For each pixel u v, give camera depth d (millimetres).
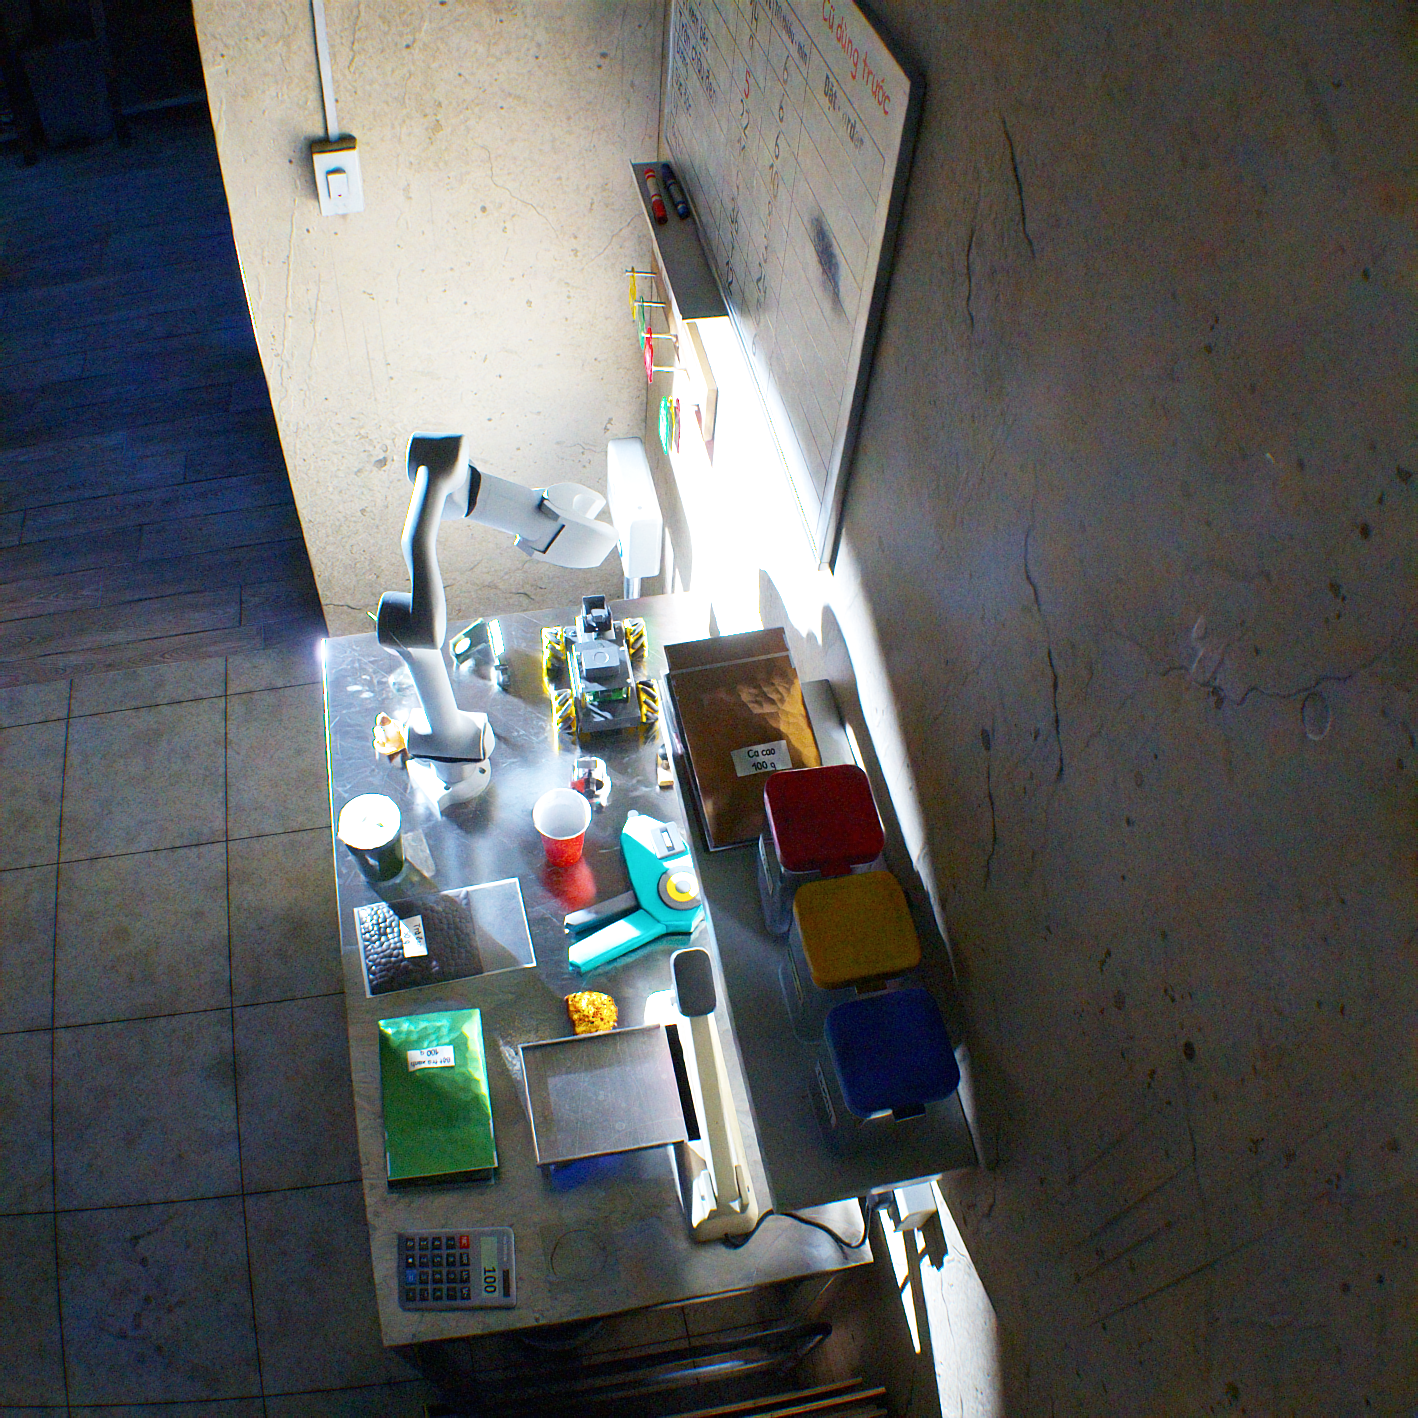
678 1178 1594
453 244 2142
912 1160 1196
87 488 3382
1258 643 654
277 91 1822
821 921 1150
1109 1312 925
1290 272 569
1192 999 768
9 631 3093
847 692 1446
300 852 2795
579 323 2344
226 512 3348
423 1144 1582
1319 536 587
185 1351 2176
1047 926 982
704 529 2139
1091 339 782
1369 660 562
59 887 2704
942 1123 1218
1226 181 604
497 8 1792
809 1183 1180
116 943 2641
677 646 1437
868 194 1100
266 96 1825
